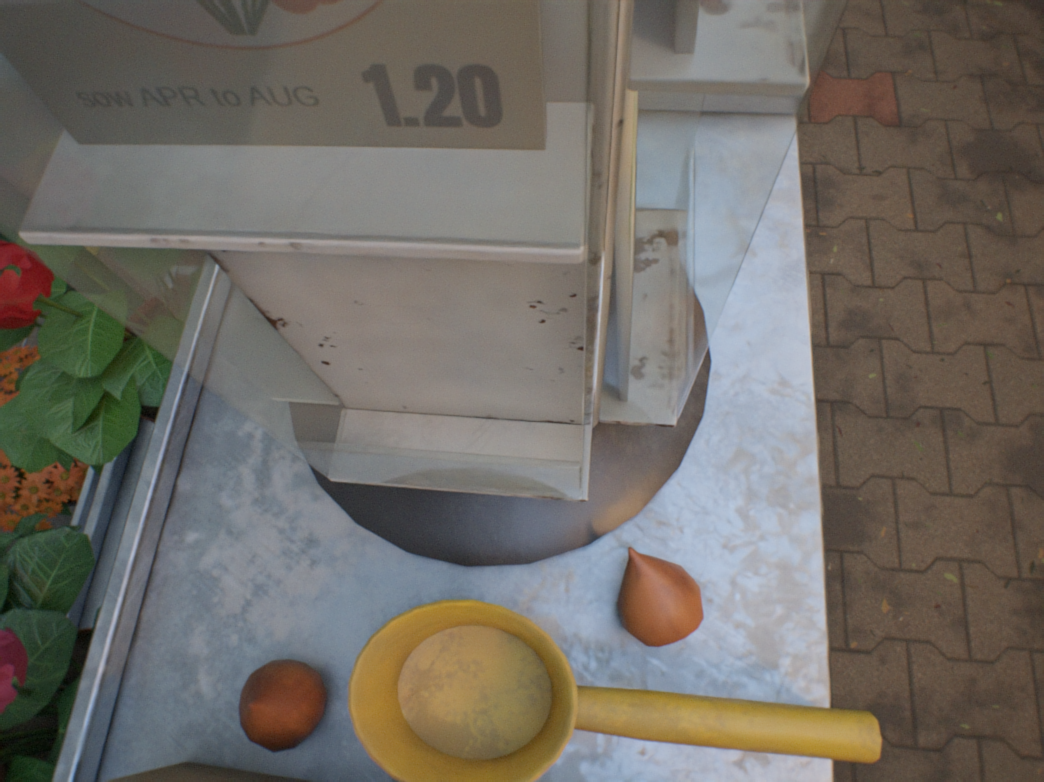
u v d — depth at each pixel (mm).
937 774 1030
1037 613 1101
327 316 210
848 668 1097
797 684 291
